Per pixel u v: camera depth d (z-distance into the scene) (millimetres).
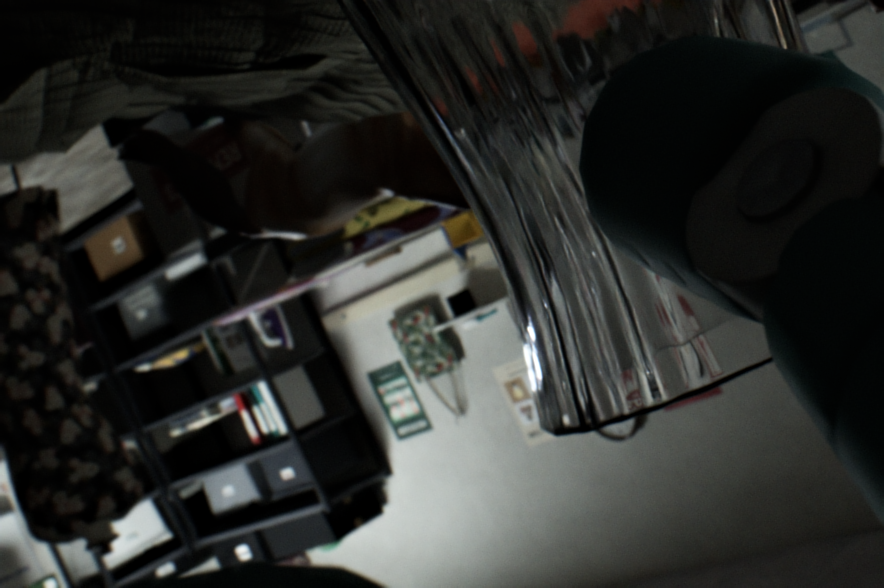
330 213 703
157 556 7429
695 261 90
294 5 400
